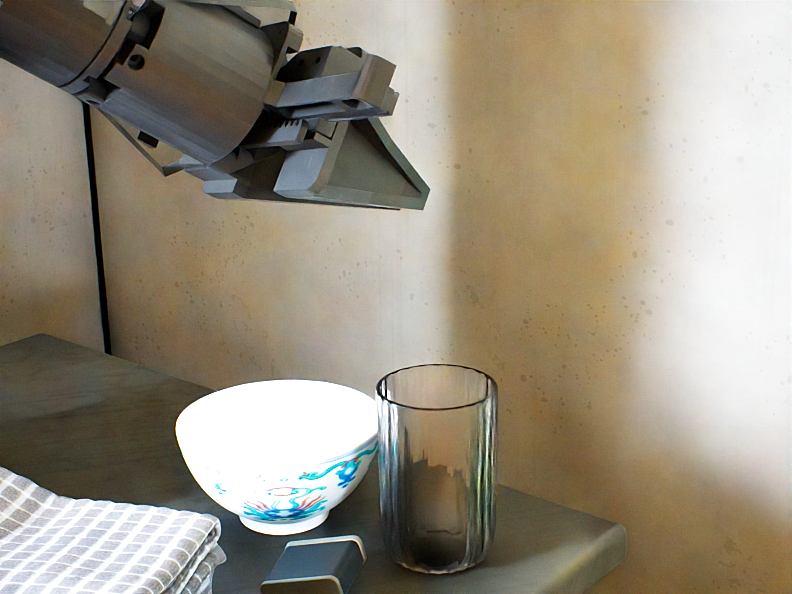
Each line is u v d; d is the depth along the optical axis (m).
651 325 1.006
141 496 0.816
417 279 1.140
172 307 1.358
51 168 1.338
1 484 0.676
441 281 1.124
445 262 1.116
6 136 1.289
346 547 0.697
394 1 1.078
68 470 0.851
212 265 1.302
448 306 1.126
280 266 1.242
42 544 0.632
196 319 1.339
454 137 1.076
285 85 0.503
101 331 1.430
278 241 1.235
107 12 0.463
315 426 0.826
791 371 0.943
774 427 0.963
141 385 0.986
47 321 1.371
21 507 0.670
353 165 0.544
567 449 1.087
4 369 1.019
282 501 0.731
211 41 0.489
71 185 1.362
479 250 1.090
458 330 1.126
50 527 0.656
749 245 0.938
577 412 1.070
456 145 1.077
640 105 0.963
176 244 1.328
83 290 1.400
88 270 1.400
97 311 1.421
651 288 0.997
